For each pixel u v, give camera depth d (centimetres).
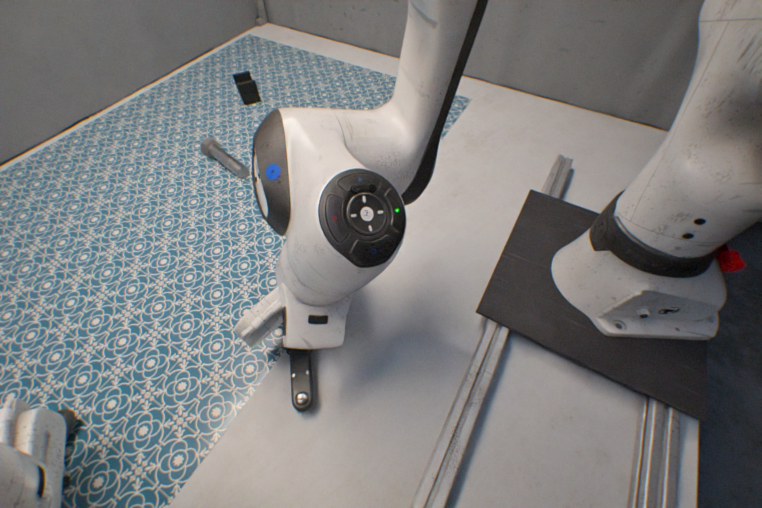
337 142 26.5
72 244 59.4
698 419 40.0
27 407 33.0
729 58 27.3
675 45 67.0
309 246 23.8
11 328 50.4
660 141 75.7
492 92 87.5
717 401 125.5
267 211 28.6
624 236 38.5
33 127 73.7
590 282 45.0
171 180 68.7
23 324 50.7
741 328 142.0
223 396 44.8
